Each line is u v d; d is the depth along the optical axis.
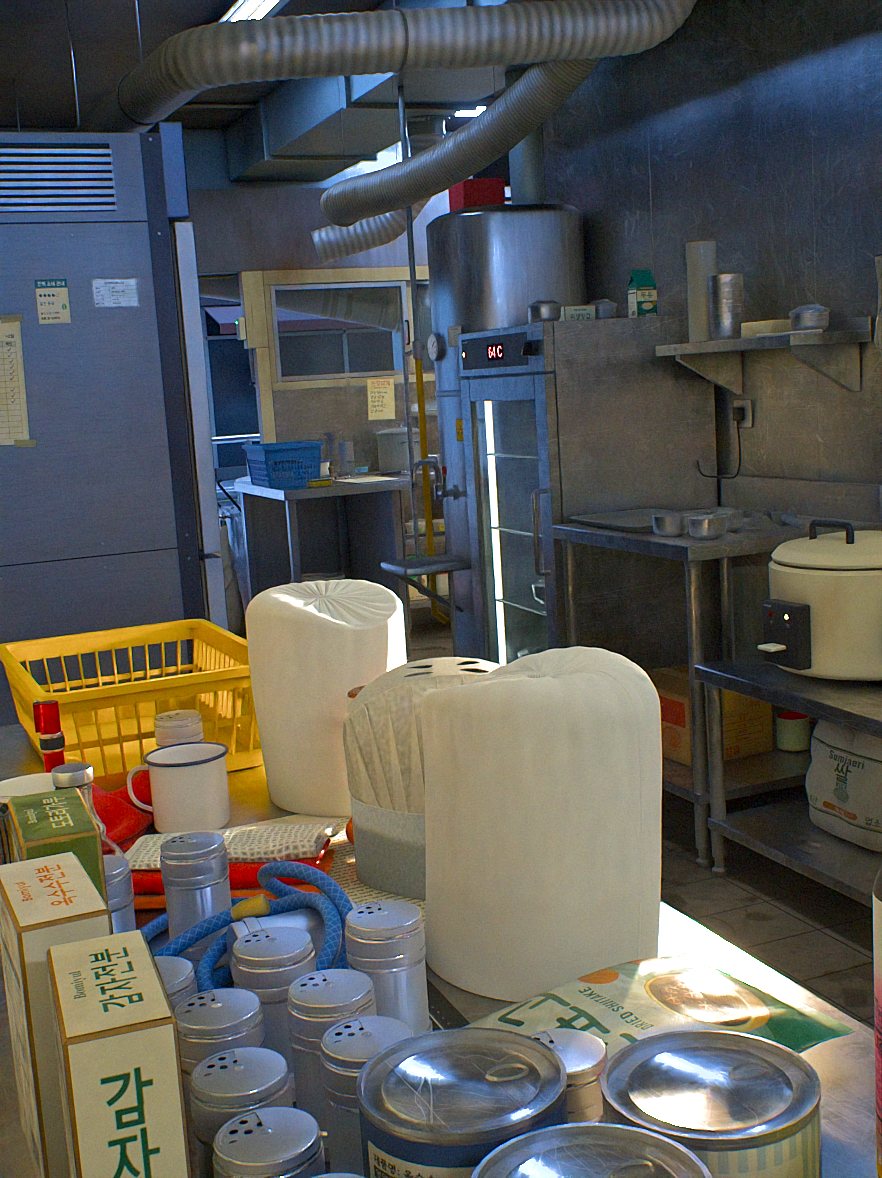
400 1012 0.897
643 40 3.436
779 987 0.993
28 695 1.685
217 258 6.820
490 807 0.986
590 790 0.967
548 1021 0.871
